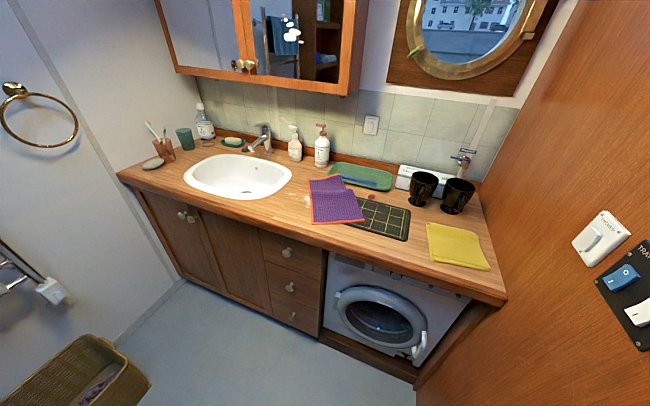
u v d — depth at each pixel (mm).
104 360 1087
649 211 318
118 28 870
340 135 1083
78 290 959
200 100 1276
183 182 940
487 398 558
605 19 500
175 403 1016
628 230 339
